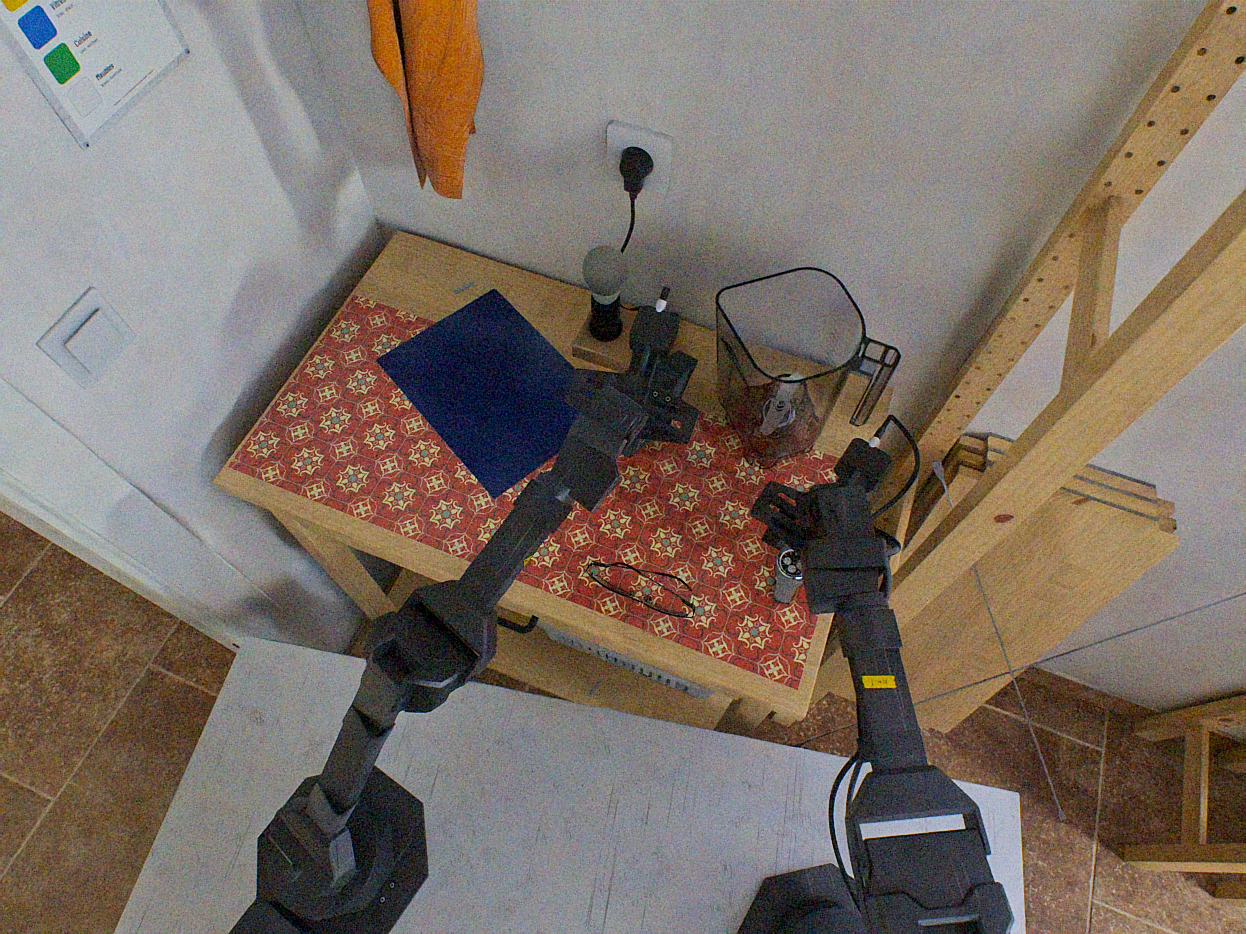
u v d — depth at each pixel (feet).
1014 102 2.360
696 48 2.604
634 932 3.051
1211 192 2.362
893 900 1.860
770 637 3.004
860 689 2.155
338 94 3.421
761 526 3.230
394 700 2.352
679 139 2.936
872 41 2.368
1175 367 1.684
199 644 5.785
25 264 2.394
